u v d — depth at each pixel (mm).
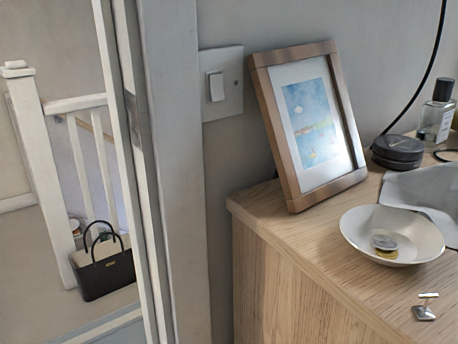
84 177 1791
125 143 474
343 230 411
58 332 1722
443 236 398
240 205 503
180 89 430
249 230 511
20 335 1711
